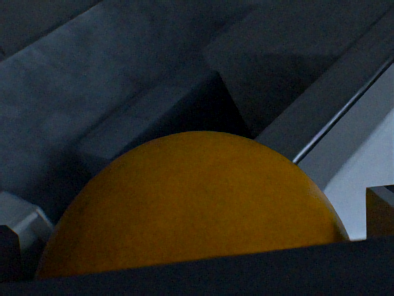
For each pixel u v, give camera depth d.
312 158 0.278
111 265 0.088
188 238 0.089
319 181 0.261
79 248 0.093
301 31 0.423
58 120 0.846
